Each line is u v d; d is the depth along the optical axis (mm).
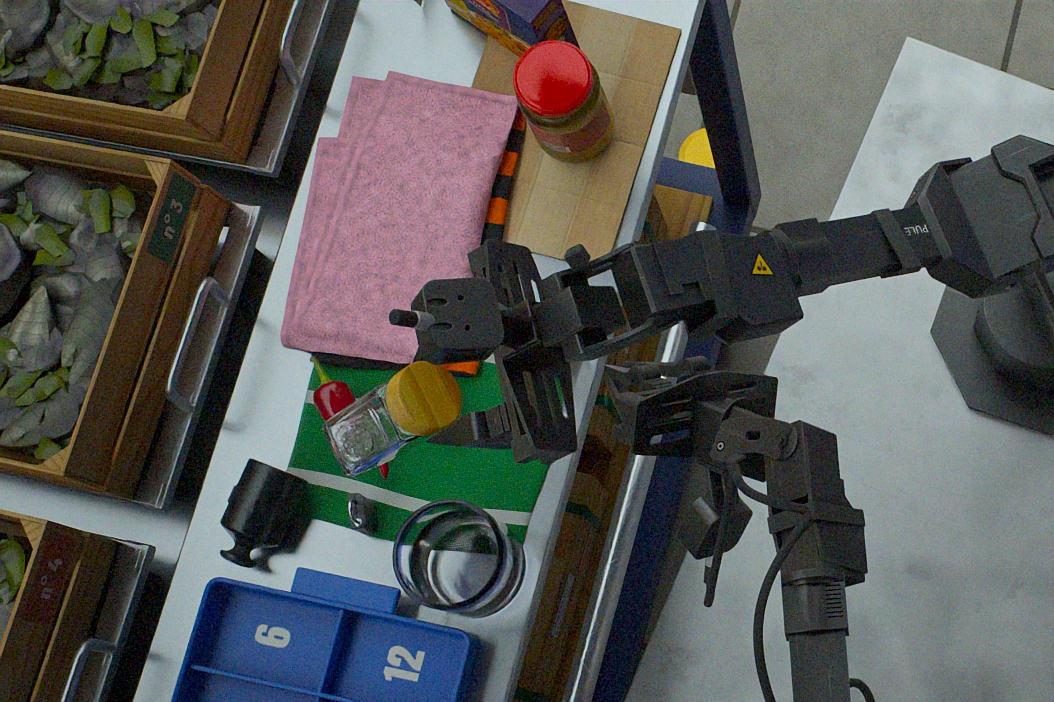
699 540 1349
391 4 1605
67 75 1531
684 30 1600
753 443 1286
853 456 1690
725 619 1654
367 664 1466
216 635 1471
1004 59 2528
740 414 1319
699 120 2505
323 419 1496
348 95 1580
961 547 1670
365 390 1522
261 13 1594
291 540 1493
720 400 1350
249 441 1512
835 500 1275
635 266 1097
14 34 1550
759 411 1401
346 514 1497
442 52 1594
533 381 1148
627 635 2105
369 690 1461
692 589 1660
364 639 1470
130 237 1474
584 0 1606
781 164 2490
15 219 1495
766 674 1190
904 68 1781
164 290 1515
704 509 1345
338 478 1504
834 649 1230
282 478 1454
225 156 1548
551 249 1547
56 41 1547
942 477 1685
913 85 1776
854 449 1691
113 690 1553
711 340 2188
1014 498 1681
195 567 1488
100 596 1572
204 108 1488
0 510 1398
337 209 1541
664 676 1642
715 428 1334
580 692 1522
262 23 1547
